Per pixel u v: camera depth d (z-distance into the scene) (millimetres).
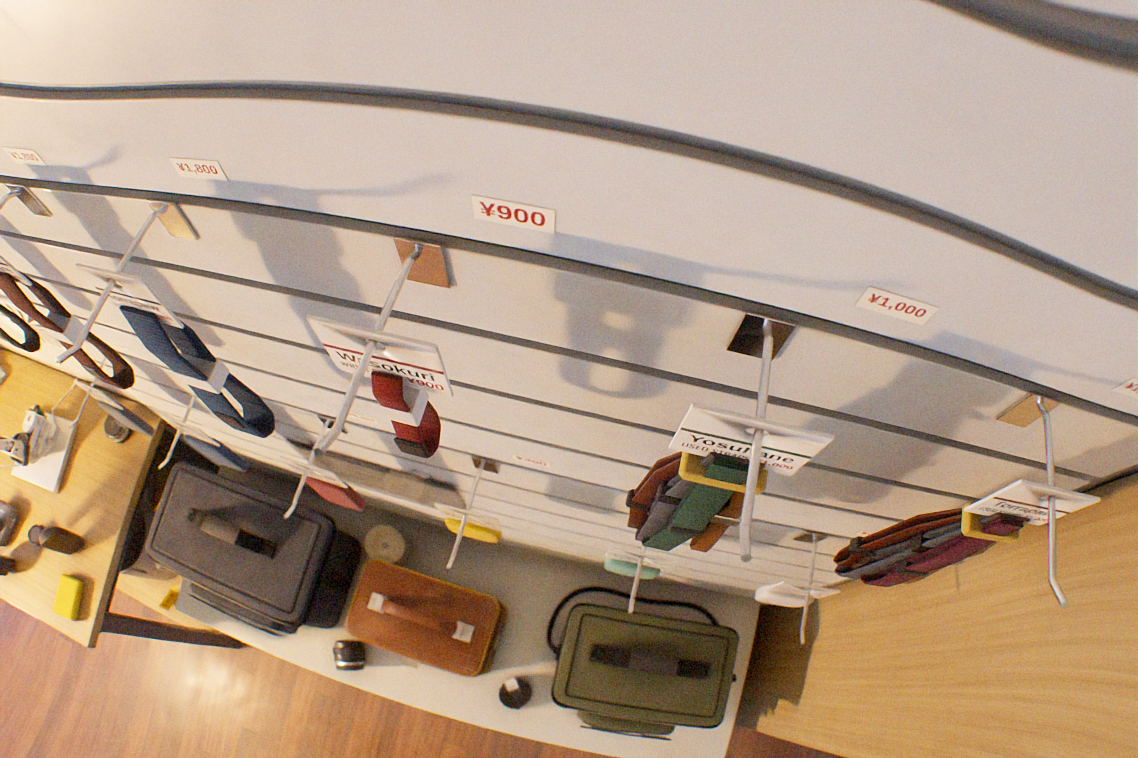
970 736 496
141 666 1625
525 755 1594
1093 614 394
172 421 706
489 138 255
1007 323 263
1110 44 138
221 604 1088
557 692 976
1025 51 142
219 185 328
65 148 315
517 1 188
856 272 270
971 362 317
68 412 1150
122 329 657
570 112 243
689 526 429
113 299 358
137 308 360
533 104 243
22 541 1019
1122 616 367
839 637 941
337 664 1141
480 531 718
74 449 1114
